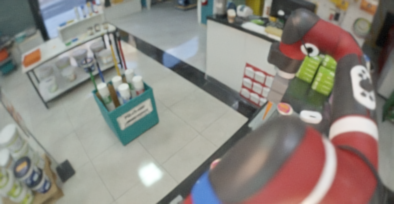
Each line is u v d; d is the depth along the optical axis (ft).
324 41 1.290
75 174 5.758
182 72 10.289
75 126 7.367
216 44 8.119
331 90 4.073
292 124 0.564
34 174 4.139
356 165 0.586
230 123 7.704
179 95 8.909
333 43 1.262
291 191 0.481
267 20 7.228
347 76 0.988
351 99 0.866
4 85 9.765
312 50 1.487
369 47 15.427
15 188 3.672
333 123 0.924
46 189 4.602
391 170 5.582
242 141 0.645
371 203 0.498
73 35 8.401
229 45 7.628
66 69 8.631
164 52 11.965
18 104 8.301
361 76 0.917
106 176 5.837
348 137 0.761
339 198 0.488
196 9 19.341
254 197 0.494
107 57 9.739
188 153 6.662
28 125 7.227
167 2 21.941
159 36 13.879
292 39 1.411
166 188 5.681
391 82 8.219
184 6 18.811
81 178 5.677
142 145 6.849
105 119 6.966
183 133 7.309
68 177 5.550
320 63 4.092
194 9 19.337
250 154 0.559
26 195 4.063
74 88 9.305
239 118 7.907
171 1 22.296
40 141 6.631
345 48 1.189
